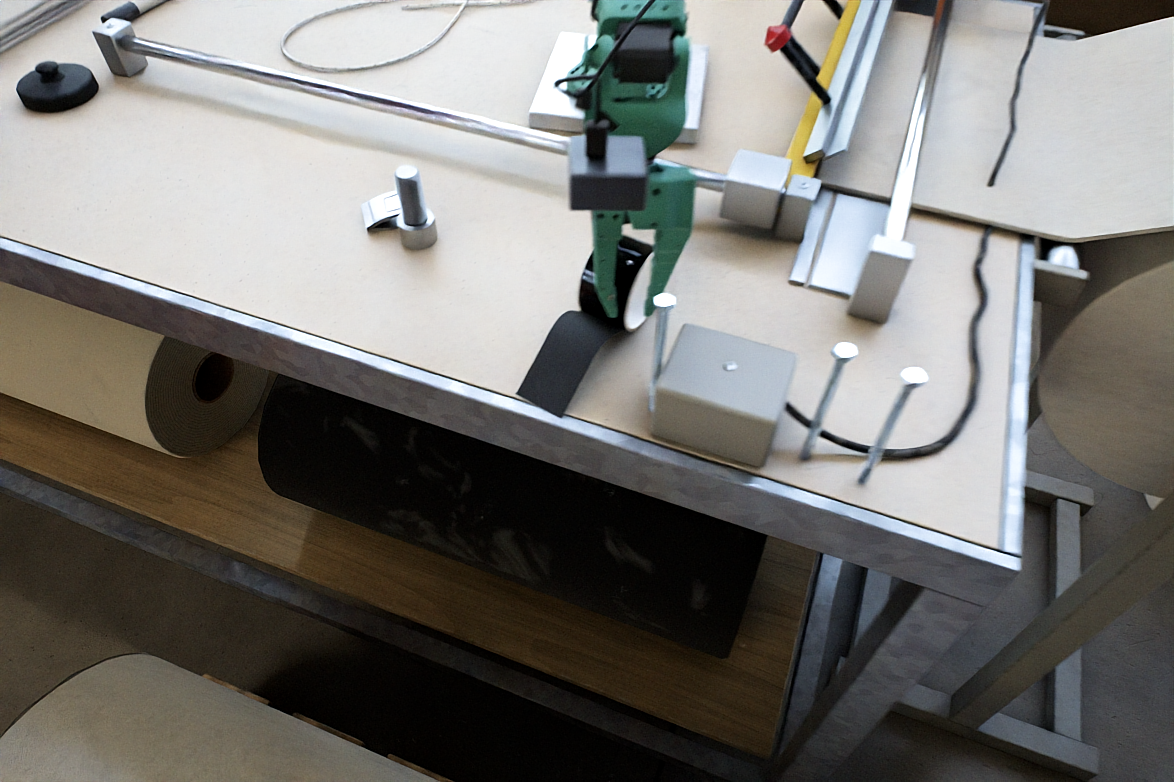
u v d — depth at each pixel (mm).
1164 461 789
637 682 1047
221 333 614
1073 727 1178
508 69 834
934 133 752
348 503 1034
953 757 1182
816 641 1101
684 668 1059
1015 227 667
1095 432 794
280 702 1219
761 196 632
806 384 564
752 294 622
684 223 506
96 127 755
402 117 773
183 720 799
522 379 563
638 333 593
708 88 815
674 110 478
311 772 774
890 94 795
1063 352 739
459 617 1100
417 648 1087
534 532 951
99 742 760
